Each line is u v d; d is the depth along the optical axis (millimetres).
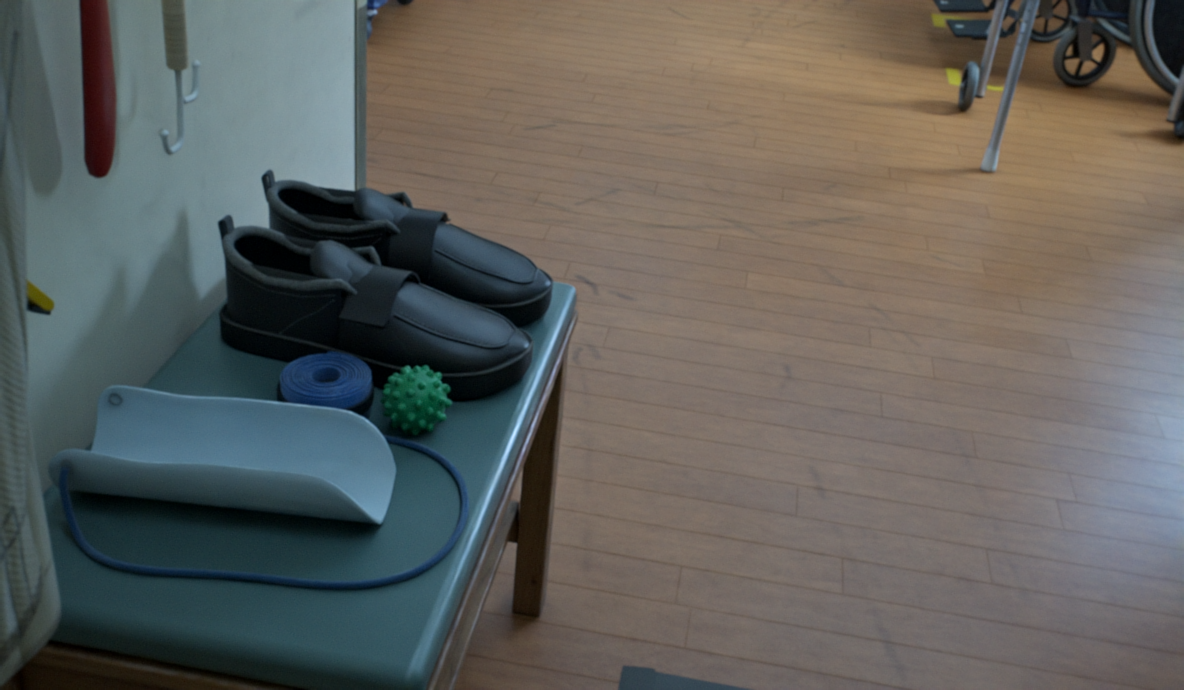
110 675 882
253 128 1353
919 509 1819
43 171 964
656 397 2016
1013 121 3399
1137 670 1568
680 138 3048
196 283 1272
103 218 1066
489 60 3434
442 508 1002
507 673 1464
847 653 1546
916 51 3906
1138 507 1875
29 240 960
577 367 2074
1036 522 1819
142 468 925
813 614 1602
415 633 878
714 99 3325
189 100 1102
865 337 2257
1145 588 1710
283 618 879
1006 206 2863
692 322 2246
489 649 1495
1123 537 1807
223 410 1006
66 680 912
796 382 2098
